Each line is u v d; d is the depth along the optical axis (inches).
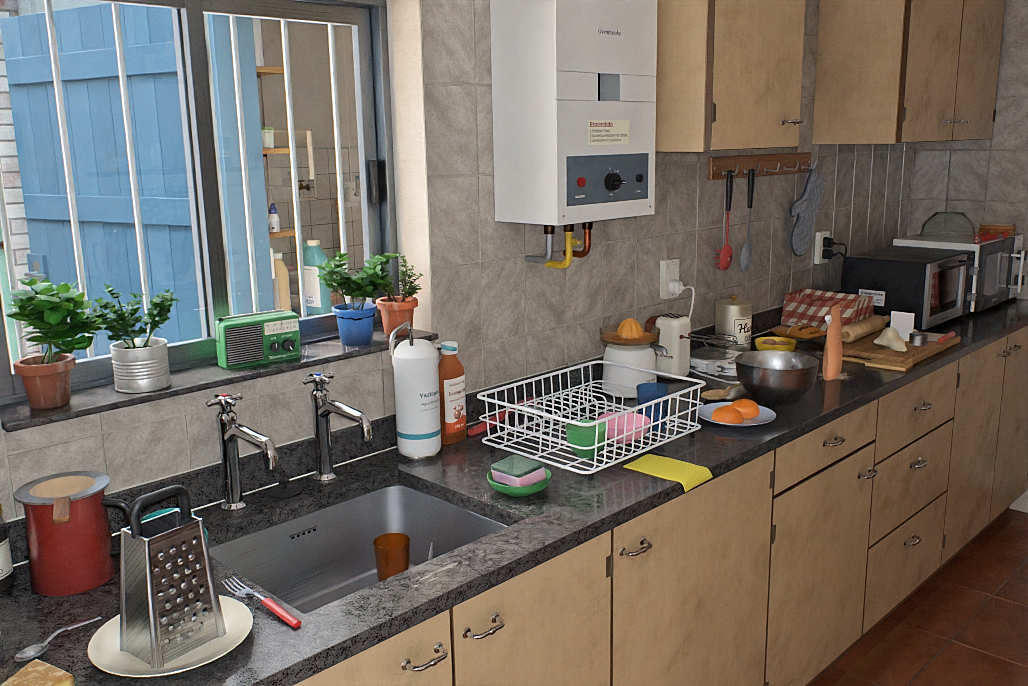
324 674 49.92
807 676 95.49
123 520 62.94
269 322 70.90
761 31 90.45
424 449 75.35
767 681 88.94
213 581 48.52
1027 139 138.69
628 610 70.09
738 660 84.04
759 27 90.09
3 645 48.94
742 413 84.78
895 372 100.77
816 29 122.52
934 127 124.46
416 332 81.74
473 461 75.49
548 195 79.80
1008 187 141.64
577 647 66.08
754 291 120.55
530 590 61.41
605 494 68.00
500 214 84.40
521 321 89.62
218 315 71.85
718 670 81.60
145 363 63.28
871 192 141.56
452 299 82.75
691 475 71.04
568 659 65.51
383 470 73.83
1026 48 136.78
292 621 50.23
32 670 42.22
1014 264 138.98
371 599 53.10
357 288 75.73
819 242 130.16
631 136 85.20
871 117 119.54
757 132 92.53
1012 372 131.64
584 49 78.96
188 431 66.29
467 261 83.41
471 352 85.38
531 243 89.08
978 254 128.70
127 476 63.52
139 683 45.25
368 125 80.60
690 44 86.61
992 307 136.42
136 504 45.79
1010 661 106.63
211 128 69.31
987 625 114.29
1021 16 136.54
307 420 73.46
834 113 122.93
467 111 80.92
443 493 70.35
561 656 64.87
